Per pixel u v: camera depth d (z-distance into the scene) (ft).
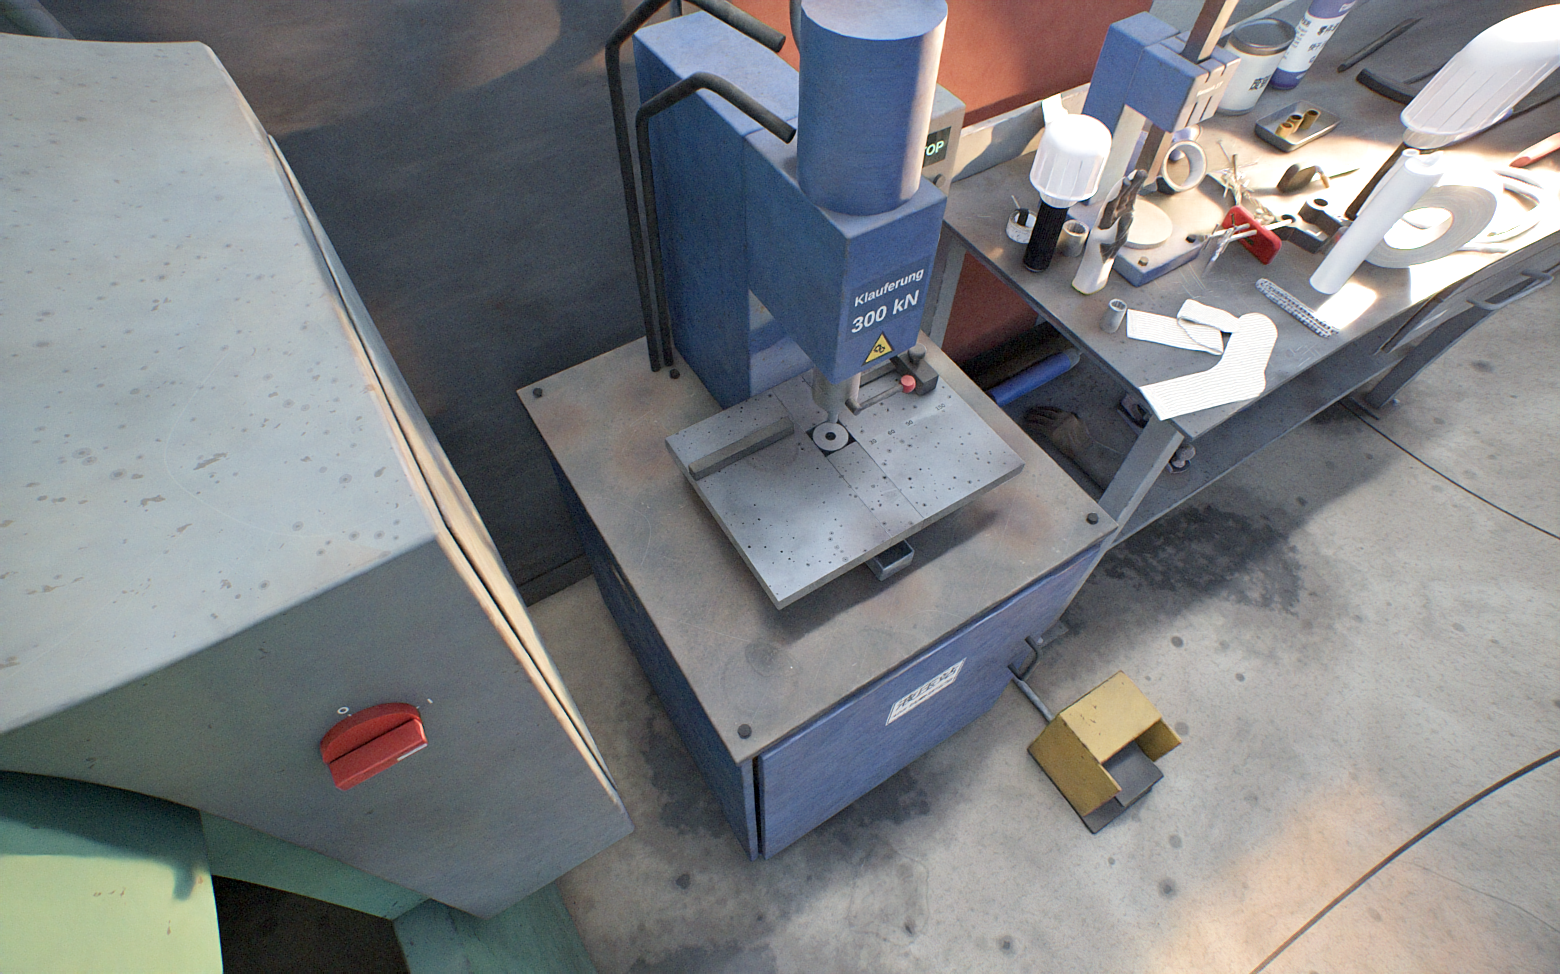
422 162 3.484
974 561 3.739
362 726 1.550
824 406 3.342
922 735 5.005
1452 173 4.317
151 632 1.211
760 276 3.044
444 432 4.695
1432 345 7.054
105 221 1.732
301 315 1.588
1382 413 7.648
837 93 2.140
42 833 1.261
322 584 1.261
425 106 3.317
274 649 1.291
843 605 3.609
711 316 3.721
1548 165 5.038
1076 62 5.321
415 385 4.339
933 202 2.483
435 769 1.904
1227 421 6.803
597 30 3.477
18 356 1.514
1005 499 3.931
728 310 3.497
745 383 3.730
